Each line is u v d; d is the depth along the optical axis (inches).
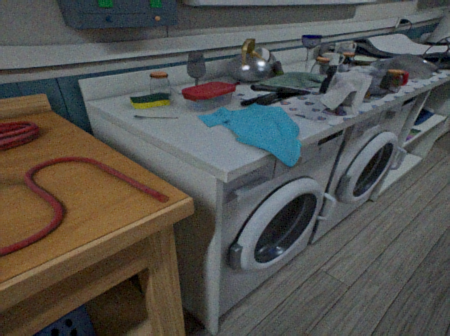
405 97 44.77
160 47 41.97
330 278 53.62
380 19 81.47
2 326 17.10
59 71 35.74
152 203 20.56
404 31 95.10
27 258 16.21
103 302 40.17
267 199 36.21
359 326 46.24
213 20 46.62
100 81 38.22
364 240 62.17
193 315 46.77
